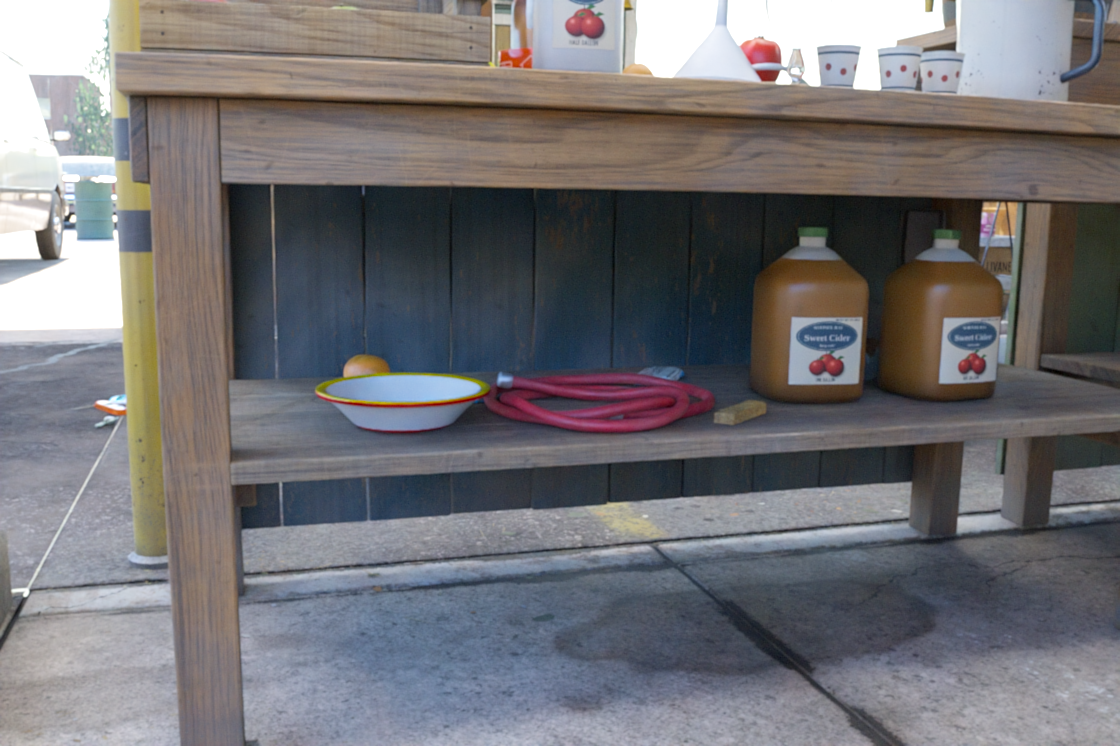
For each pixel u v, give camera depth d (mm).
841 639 1565
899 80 1284
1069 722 1307
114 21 1668
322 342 1734
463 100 1090
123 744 1223
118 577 1768
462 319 1796
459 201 1761
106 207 15790
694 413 1394
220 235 1075
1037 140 1340
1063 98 1367
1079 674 1445
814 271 1478
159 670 1422
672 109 1156
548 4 1159
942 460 2043
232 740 1165
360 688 1384
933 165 1301
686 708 1343
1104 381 1994
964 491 2393
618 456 1244
